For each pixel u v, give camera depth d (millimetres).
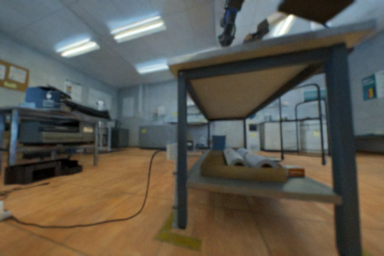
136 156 2453
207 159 912
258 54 441
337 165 381
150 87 4559
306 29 2313
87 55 2996
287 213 596
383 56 2302
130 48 2783
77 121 1496
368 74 2547
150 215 585
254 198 747
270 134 2957
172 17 2071
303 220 544
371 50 2485
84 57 3069
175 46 2739
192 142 3398
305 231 479
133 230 489
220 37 717
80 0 1781
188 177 558
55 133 1210
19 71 2458
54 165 1124
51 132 1192
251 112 1400
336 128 382
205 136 3888
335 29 357
